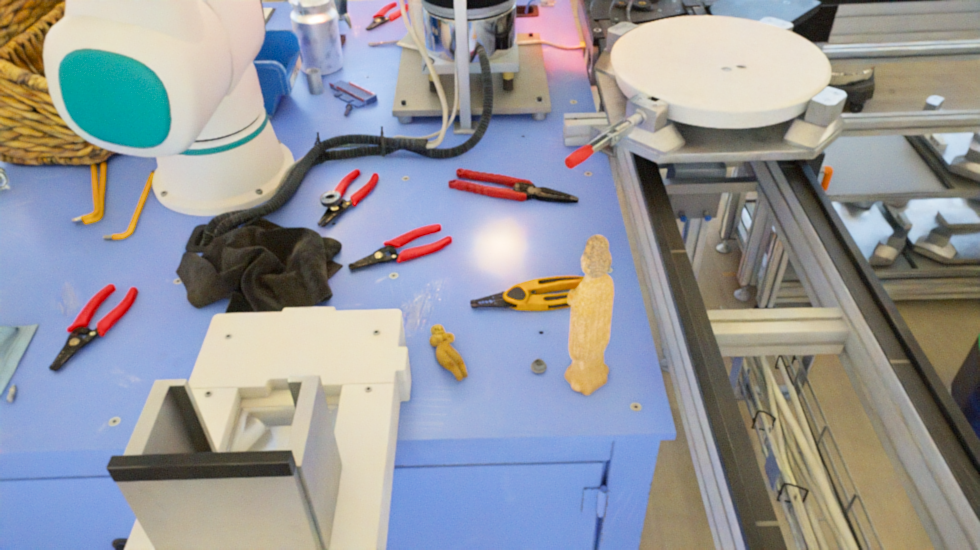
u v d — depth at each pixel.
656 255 1.076
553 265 1.167
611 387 0.980
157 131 1.032
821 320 1.017
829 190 2.051
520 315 1.085
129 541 0.766
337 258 1.190
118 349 1.050
